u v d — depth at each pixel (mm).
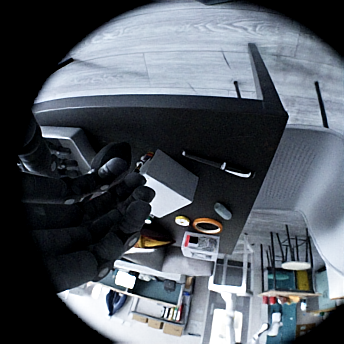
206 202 413
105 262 72
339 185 533
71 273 56
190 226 547
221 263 3805
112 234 81
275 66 740
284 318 2736
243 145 261
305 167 612
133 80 908
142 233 570
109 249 76
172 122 250
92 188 110
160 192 292
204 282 3681
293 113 905
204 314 3235
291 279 3209
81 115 264
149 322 2882
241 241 2210
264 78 321
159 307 3330
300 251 2511
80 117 268
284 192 739
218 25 648
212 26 655
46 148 87
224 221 477
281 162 616
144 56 797
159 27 681
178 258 1530
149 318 2892
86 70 880
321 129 449
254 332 2969
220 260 3600
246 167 297
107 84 944
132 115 251
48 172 94
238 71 792
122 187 113
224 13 604
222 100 251
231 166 290
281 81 788
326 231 620
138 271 1996
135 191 103
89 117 265
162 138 277
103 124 273
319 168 590
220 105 232
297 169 628
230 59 755
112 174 115
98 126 278
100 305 3279
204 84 873
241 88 856
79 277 59
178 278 1910
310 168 610
